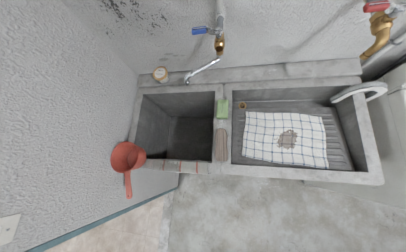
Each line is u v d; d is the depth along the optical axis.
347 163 0.562
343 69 0.589
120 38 0.572
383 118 0.592
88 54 0.537
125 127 0.732
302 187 1.271
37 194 0.401
